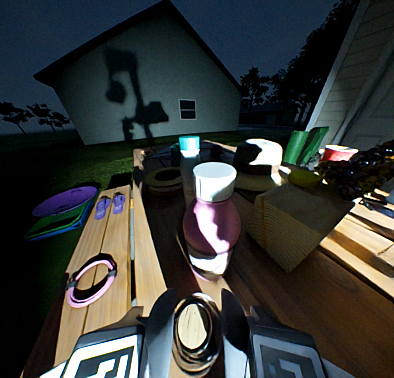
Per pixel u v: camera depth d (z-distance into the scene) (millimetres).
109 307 323
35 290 671
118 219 641
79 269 412
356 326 103
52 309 314
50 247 931
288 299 124
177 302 126
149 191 337
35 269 777
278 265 157
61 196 1361
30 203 1482
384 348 90
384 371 81
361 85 1140
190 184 189
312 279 139
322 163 166
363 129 1286
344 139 1450
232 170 81
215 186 73
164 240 198
